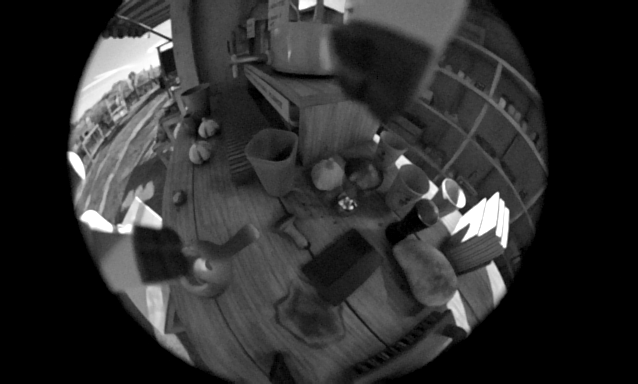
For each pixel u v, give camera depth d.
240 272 0.137
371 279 0.139
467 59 0.534
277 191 0.213
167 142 0.956
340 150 0.320
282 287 0.131
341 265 0.153
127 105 2.740
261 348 0.054
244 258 0.154
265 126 0.334
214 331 0.056
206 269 0.126
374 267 0.148
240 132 0.316
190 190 0.217
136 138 1.637
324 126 0.241
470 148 0.811
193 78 0.433
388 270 0.145
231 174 0.225
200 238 0.159
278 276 0.142
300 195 0.240
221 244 0.161
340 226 0.202
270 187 0.206
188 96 0.318
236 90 0.543
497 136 0.495
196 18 0.296
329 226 0.202
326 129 0.248
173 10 0.172
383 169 0.278
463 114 0.801
